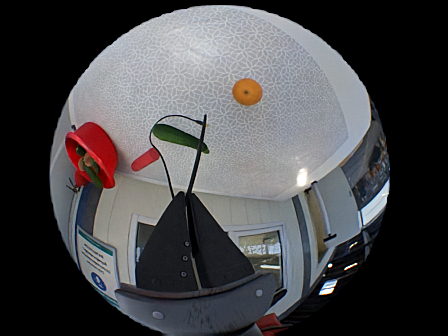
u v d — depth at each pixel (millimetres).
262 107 249
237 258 61
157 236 54
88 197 343
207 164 450
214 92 216
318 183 1938
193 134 323
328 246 1094
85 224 226
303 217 1190
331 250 1065
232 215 827
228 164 456
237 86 169
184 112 257
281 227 978
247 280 50
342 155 386
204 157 414
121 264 274
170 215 75
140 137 301
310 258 784
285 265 694
